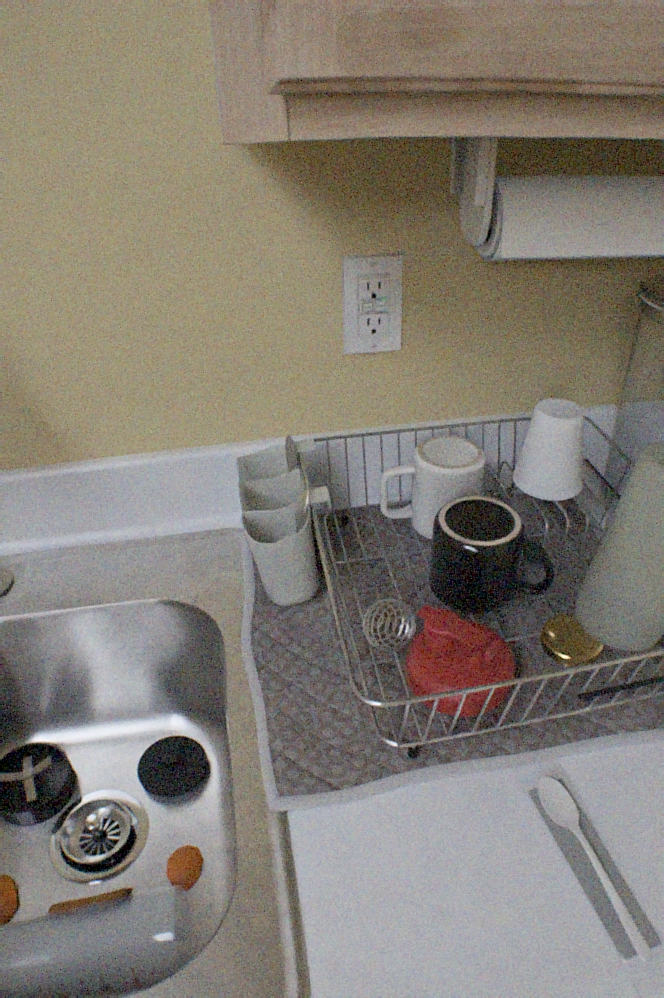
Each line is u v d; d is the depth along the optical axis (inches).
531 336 31.36
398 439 31.04
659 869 18.19
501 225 20.10
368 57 12.69
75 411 29.07
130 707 31.43
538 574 29.07
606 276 30.23
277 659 24.97
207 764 29.84
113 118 22.77
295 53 12.41
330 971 16.25
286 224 26.29
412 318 29.72
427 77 13.12
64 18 20.73
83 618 28.04
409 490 34.15
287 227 26.37
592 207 20.26
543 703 23.21
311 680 24.37
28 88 21.66
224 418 30.78
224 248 26.36
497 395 32.91
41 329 26.66
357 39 12.46
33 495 30.07
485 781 20.94
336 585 26.75
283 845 19.05
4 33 20.64
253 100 13.45
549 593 28.03
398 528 31.95
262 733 22.05
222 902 24.86
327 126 14.04
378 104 13.96
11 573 29.38
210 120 23.48
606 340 32.24
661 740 21.75
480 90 13.58
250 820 19.86
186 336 28.18
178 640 29.42
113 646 29.21
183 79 22.50
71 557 30.66
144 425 30.16
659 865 18.29
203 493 31.88
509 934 16.92
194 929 24.00
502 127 14.70
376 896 17.91
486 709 21.75
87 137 22.95
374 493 33.84
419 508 29.22
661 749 21.62
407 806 20.28
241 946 16.72
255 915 17.42
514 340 31.32
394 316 29.30
